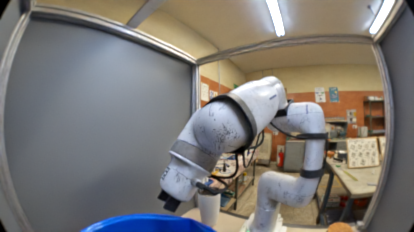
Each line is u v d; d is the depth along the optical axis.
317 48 1.994
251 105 0.171
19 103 0.080
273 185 0.294
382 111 1.471
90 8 0.634
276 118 0.321
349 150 0.814
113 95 0.313
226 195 1.744
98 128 0.276
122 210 0.297
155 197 0.411
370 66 1.625
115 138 0.317
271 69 3.568
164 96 0.474
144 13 0.264
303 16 1.260
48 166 0.144
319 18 1.165
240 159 1.718
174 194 0.154
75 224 0.158
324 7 0.910
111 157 0.301
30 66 0.094
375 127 1.652
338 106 2.442
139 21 0.293
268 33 1.905
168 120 0.489
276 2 1.120
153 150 0.427
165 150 0.471
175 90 0.520
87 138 0.247
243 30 1.914
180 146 0.183
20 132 0.083
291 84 3.243
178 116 0.533
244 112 0.151
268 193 0.300
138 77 0.380
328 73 2.564
